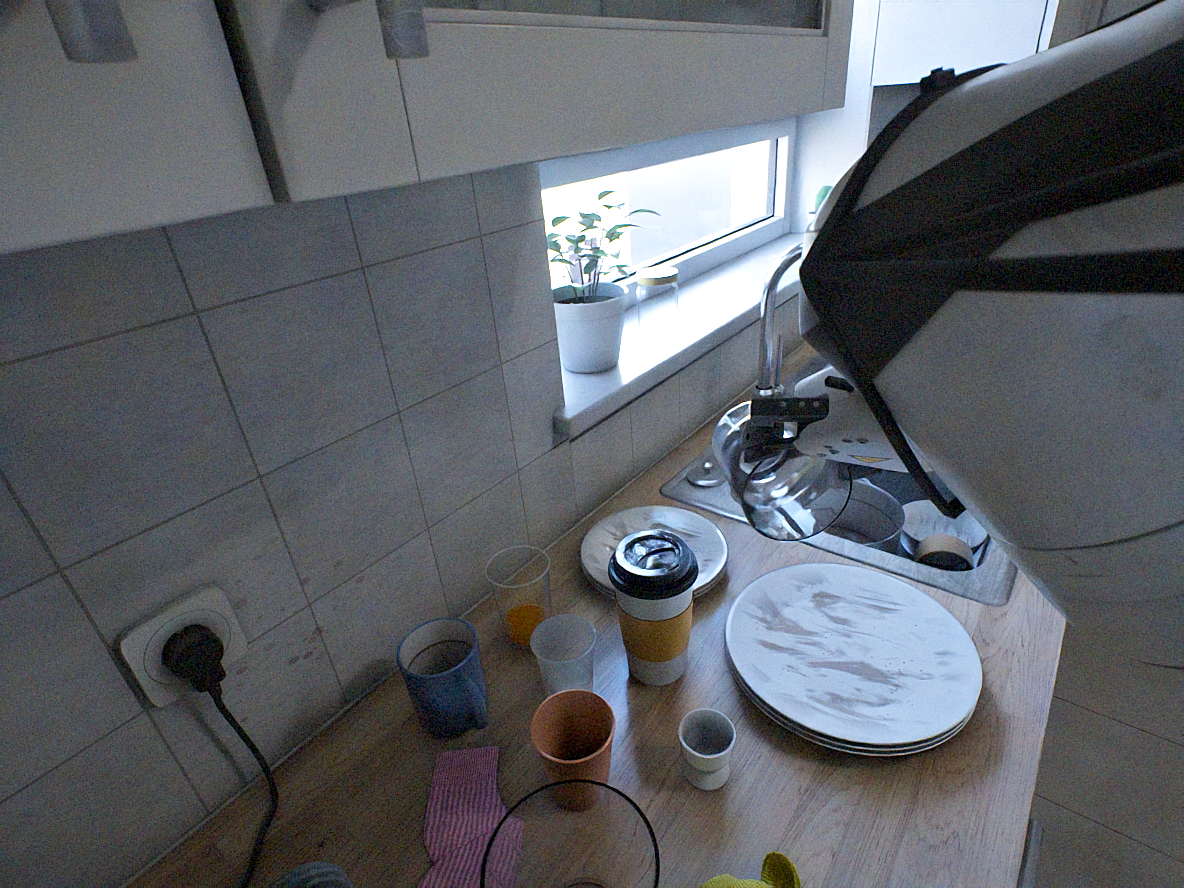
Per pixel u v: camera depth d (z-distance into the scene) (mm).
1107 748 1563
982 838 542
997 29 1357
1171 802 1440
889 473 1235
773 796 587
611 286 1011
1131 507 153
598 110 300
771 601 768
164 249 469
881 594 764
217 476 538
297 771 645
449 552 778
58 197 156
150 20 162
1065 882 1315
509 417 805
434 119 233
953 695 630
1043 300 138
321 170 205
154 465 498
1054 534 170
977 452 170
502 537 850
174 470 510
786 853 543
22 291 413
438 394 705
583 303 1003
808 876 526
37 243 155
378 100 214
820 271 156
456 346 709
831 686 660
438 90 231
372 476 662
